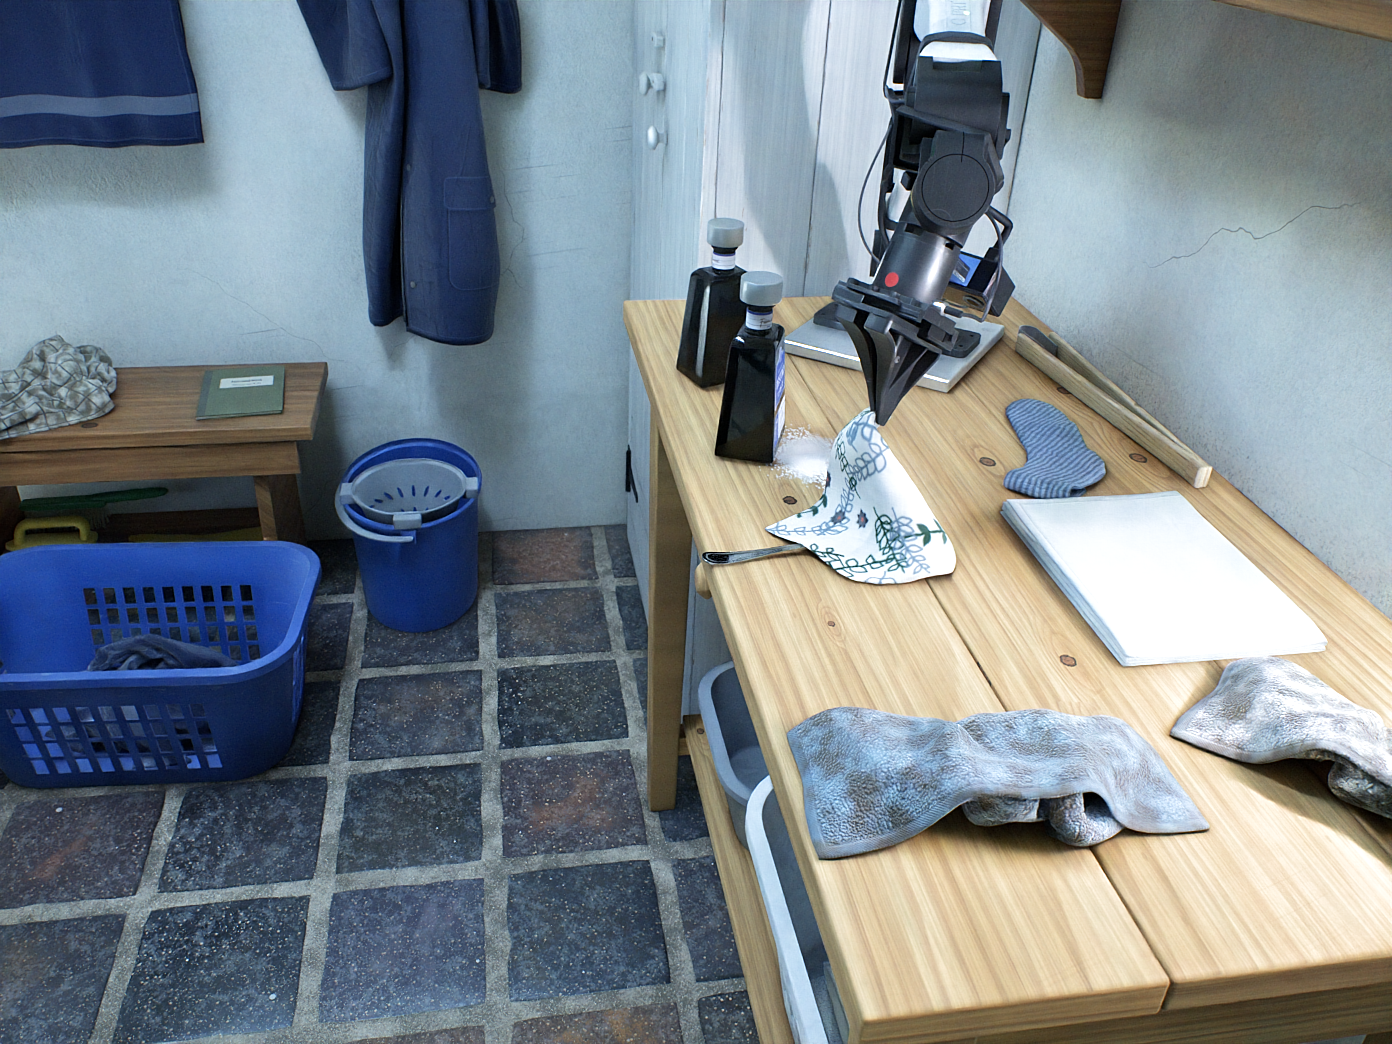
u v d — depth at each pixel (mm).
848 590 960
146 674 1745
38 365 2159
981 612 940
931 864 705
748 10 1429
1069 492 1082
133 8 1923
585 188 2292
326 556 2536
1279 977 654
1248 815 751
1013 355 1423
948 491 1115
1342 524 1009
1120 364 1353
